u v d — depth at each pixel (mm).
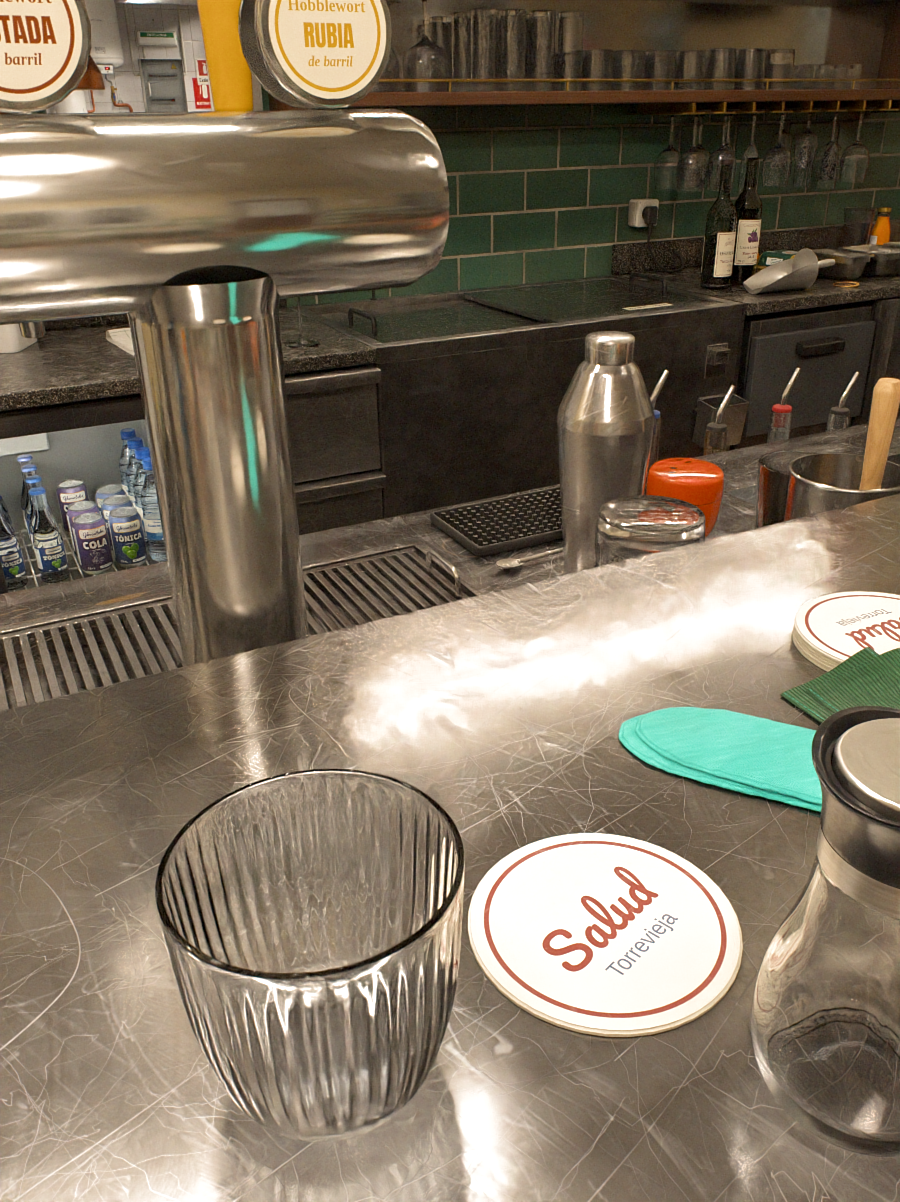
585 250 2756
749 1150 286
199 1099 303
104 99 7252
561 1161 283
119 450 2293
